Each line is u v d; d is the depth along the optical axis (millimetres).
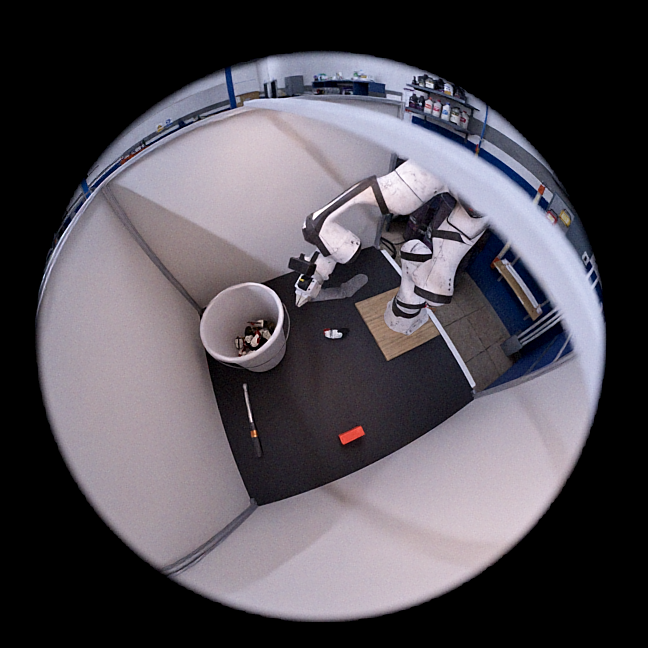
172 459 403
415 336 913
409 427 768
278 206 730
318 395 837
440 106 918
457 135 1158
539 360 1002
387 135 86
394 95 1348
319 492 618
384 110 460
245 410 816
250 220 733
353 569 168
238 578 173
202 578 151
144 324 509
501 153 875
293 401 829
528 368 1070
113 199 355
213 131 380
